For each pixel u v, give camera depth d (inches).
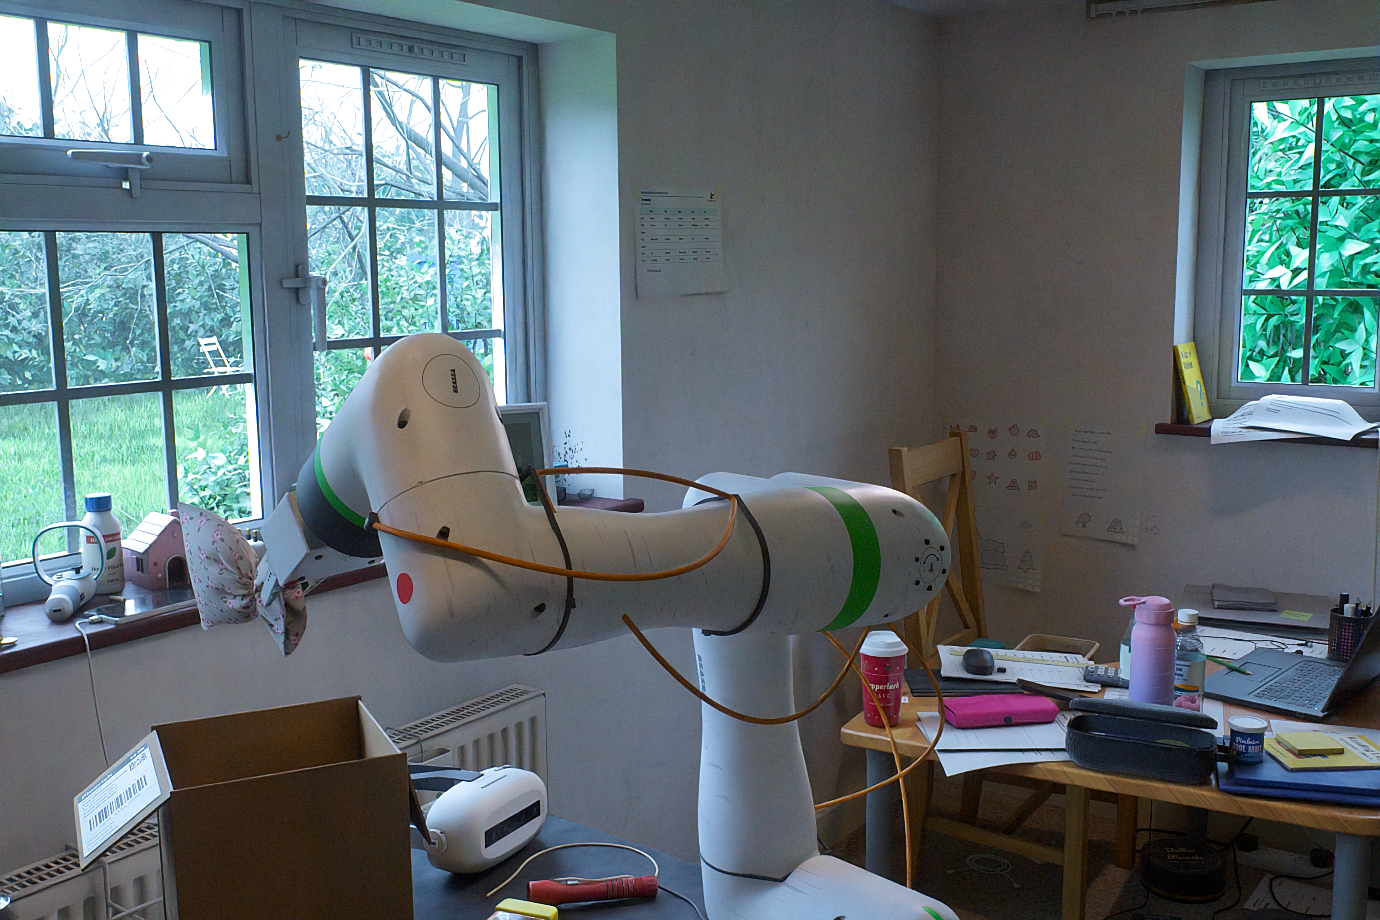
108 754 69.78
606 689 103.63
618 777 105.76
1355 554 124.07
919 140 139.21
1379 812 79.38
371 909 54.40
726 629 42.29
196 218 79.97
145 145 78.03
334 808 53.19
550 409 106.59
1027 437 141.04
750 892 54.01
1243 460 128.80
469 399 36.86
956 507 132.50
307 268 87.06
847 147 127.22
